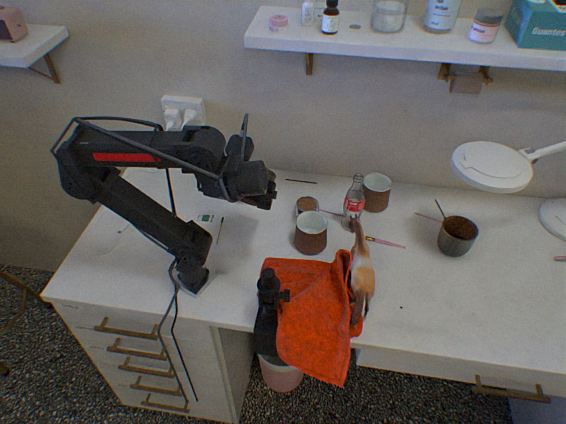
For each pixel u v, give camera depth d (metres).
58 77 1.181
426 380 1.585
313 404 1.519
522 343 0.876
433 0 0.804
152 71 1.119
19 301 1.825
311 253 1.035
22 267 1.958
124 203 0.793
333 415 1.493
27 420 1.475
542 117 1.035
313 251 1.032
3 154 1.440
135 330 1.029
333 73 1.041
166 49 1.068
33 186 1.535
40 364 1.622
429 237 1.089
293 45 0.825
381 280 0.990
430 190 1.221
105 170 0.792
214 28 1.010
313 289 0.908
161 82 1.139
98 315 1.004
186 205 1.171
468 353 0.860
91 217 1.610
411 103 1.065
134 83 1.155
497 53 0.776
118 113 1.237
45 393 1.543
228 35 1.016
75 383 1.570
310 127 1.164
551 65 0.774
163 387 1.276
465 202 1.185
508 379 0.905
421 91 1.038
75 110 1.255
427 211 1.158
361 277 0.845
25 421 1.473
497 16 0.769
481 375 0.911
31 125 1.325
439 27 0.825
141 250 1.052
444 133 1.110
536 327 0.903
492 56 0.779
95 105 1.229
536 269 1.016
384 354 0.915
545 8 0.754
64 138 1.342
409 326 0.904
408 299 0.953
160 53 1.079
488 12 0.783
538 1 0.781
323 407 1.512
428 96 1.044
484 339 0.882
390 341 0.878
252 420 1.479
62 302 0.961
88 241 1.068
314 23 0.876
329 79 1.054
